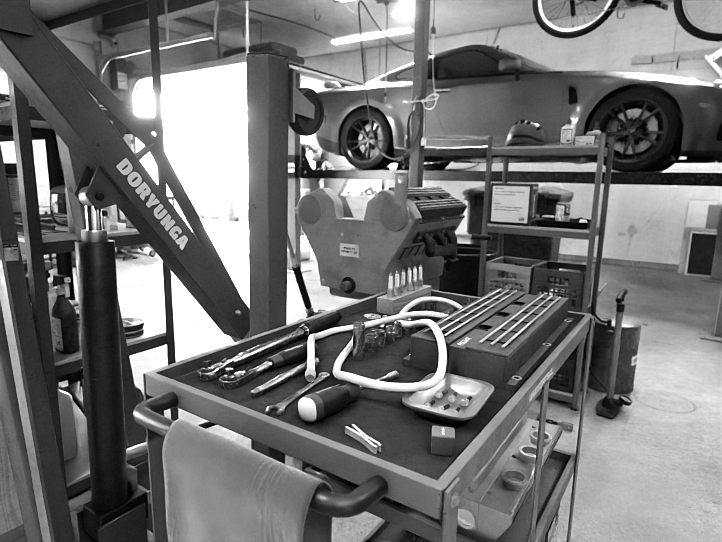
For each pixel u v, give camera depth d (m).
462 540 0.888
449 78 5.314
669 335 3.835
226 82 7.611
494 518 0.869
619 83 4.330
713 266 6.001
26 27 0.920
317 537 0.518
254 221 1.036
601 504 1.812
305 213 2.052
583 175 4.552
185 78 7.352
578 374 2.515
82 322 1.123
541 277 2.559
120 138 1.106
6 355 0.970
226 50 7.973
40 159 6.473
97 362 1.134
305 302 3.296
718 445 2.235
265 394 0.719
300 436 0.569
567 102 4.605
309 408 0.623
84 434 2.000
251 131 0.987
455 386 0.734
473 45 5.299
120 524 1.207
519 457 1.030
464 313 0.967
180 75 7.129
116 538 1.203
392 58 8.431
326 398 0.640
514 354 0.770
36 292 1.526
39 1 1.901
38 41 0.952
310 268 6.367
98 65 6.939
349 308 1.145
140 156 1.177
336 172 6.098
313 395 0.637
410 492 0.493
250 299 1.094
